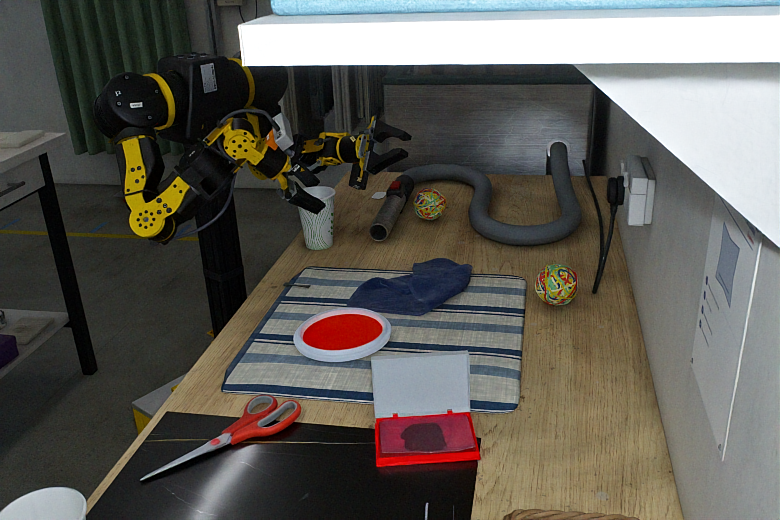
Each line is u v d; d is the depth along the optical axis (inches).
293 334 45.86
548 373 41.05
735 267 24.33
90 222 165.17
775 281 20.49
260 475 34.25
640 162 44.43
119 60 168.08
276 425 36.86
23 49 178.89
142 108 52.26
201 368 42.91
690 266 31.73
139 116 52.00
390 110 75.30
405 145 76.52
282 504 32.47
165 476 34.44
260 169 53.99
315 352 42.92
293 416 37.56
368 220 63.34
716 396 26.09
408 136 58.05
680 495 31.80
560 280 46.57
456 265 54.14
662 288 38.38
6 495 85.04
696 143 17.10
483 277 52.13
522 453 35.00
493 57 12.62
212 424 37.93
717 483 25.77
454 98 73.61
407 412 37.74
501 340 44.29
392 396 37.40
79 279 137.90
